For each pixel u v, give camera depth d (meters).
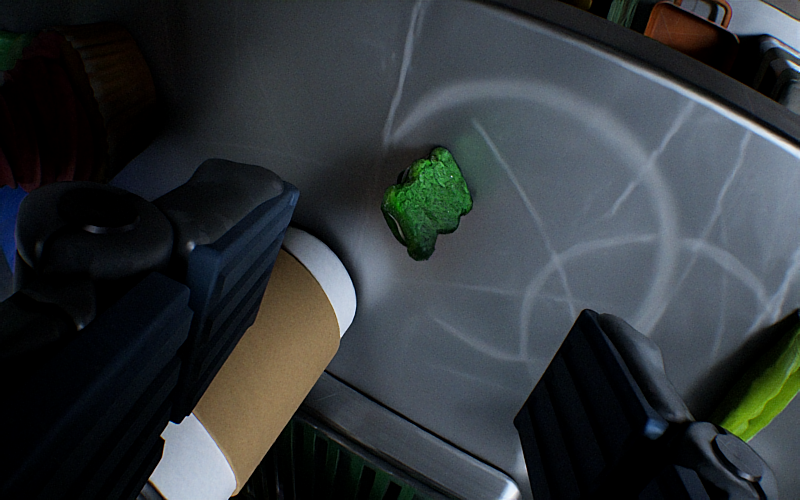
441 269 0.155
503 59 0.114
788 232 0.098
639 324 0.131
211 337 0.051
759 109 0.097
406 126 0.136
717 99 0.095
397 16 0.121
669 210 0.112
